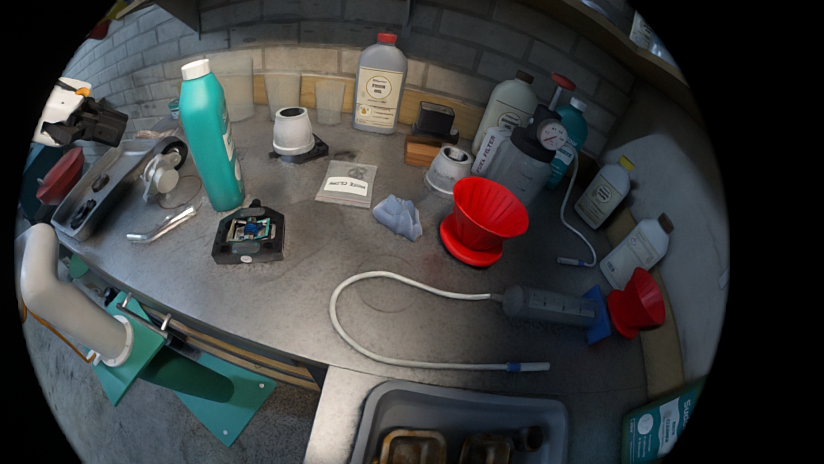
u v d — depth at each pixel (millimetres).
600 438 207
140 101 656
